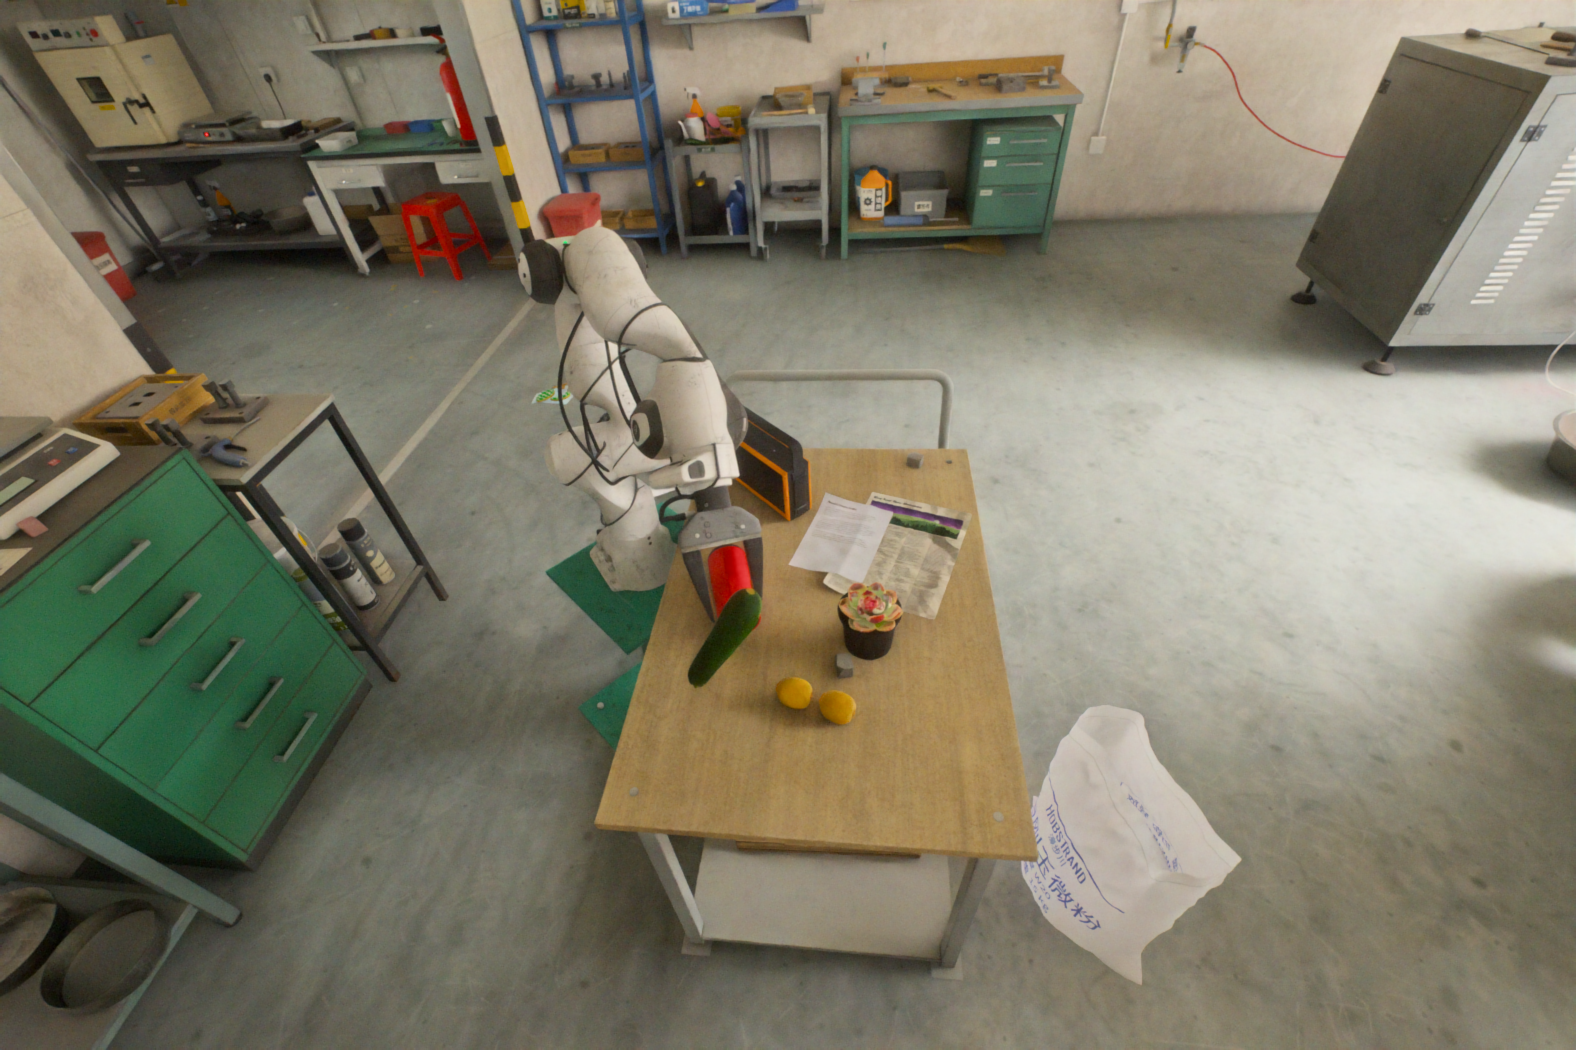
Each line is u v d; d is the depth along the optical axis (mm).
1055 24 3844
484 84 3453
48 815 1211
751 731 1027
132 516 1355
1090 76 3992
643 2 3965
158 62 4197
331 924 1576
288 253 5093
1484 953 1388
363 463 1916
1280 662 1925
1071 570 2234
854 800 938
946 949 1265
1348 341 3173
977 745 986
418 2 4075
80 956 1400
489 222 4889
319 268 4810
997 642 1119
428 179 4783
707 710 1060
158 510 1405
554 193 4270
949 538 1305
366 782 1837
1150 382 3028
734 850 1492
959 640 1127
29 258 1586
